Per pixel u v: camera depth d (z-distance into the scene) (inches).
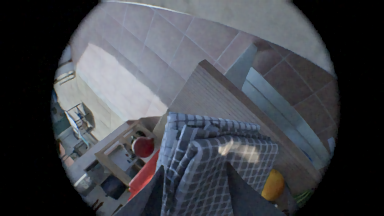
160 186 4.51
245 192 3.52
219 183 5.23
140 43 51.16
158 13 40.75
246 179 5.71
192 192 4.12
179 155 4.56
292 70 32.74
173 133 5.21
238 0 6.20
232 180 4.39
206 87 9.21
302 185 9.99
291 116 30.92
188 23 38.58
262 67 36.17
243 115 9.08
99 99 101.76
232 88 8.93
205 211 5.16
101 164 60.61
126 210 2.94
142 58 55.19
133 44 53.10
